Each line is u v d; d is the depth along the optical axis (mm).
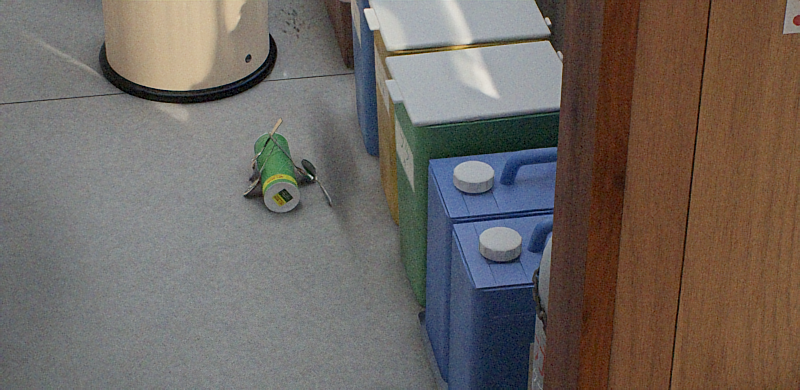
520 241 3058
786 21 1664
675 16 1643
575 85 1735
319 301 3538
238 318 3496
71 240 3687
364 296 3551
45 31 4328
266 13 4147
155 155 3925
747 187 1753
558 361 1899
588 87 1693
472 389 3114
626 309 1804
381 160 3793
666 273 1790
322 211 3769
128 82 4110
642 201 1741
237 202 3792
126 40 4063
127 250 3662
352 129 4008
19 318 3492
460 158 3294
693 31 1654
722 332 1840
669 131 1705
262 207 3779
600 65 1650
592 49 1668
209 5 3989
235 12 4032
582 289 1781
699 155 1725
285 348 3428
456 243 3103
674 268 1788
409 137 3371
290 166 3795
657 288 1798
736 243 1785
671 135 1708
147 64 4065
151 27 4011
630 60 1651
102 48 4227
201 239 3692
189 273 3604
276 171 3761
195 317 3498
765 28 1665
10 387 3337
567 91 1765
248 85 4122
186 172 3876
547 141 3360
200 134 3990
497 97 3341
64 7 4417
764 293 1823
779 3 1654
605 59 1646
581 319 1796
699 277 1799
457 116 3291
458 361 3183
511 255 3048
